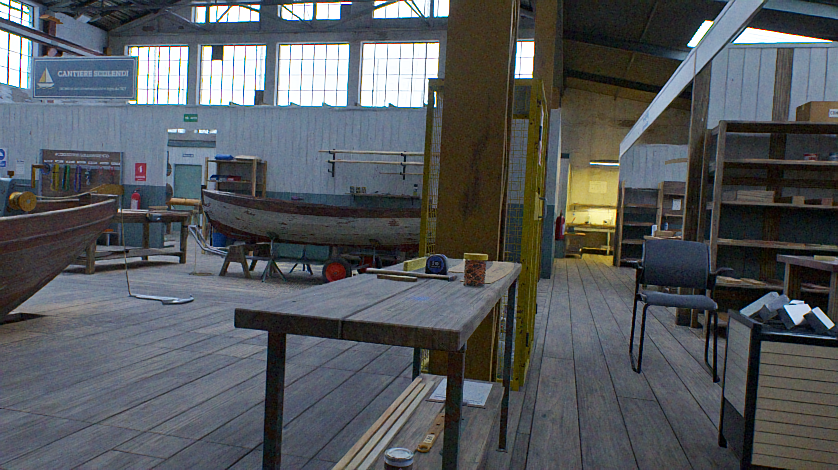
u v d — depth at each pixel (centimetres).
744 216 575.6
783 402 234.0
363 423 275.6
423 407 219.7
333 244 764.2
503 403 252.2
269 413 127.9
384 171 1040.0
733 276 579.5
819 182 557.1
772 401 234.9
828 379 230.0
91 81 1179.2
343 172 1058.1
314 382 335.6
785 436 234.1
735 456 260.1
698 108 582.6
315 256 1025.9
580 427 286.0
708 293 528.2
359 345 431.7
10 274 410.2
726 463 251.9
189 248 1194.6
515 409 307.4
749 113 572.0
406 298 140.4
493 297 156.3
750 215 574.4
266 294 648.8
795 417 233.1
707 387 369.4
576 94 1799.2
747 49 570.8
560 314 621.4
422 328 107.0
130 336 421.2
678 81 672.7
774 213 569.4
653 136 1751.0
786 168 549.9
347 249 1054.7
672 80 714.4
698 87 582.0
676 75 689.5
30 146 1217.6
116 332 431.3
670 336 531.6
